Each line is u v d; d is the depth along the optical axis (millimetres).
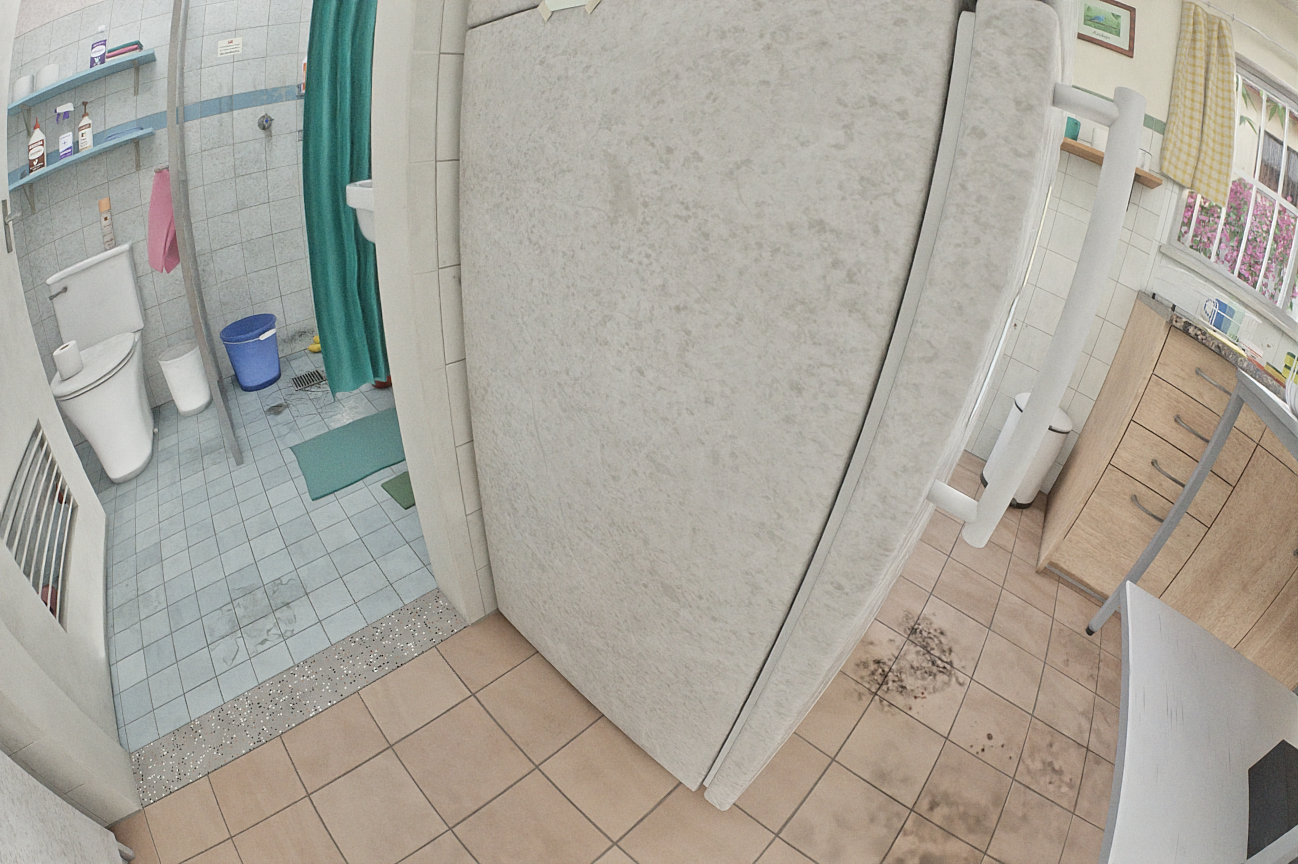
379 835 623
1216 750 496
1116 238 199
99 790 375
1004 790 748
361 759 733
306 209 1164
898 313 306
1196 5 453
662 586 574
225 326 1717
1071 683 959
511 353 617
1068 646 1063
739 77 290
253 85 1280
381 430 1595
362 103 1120
